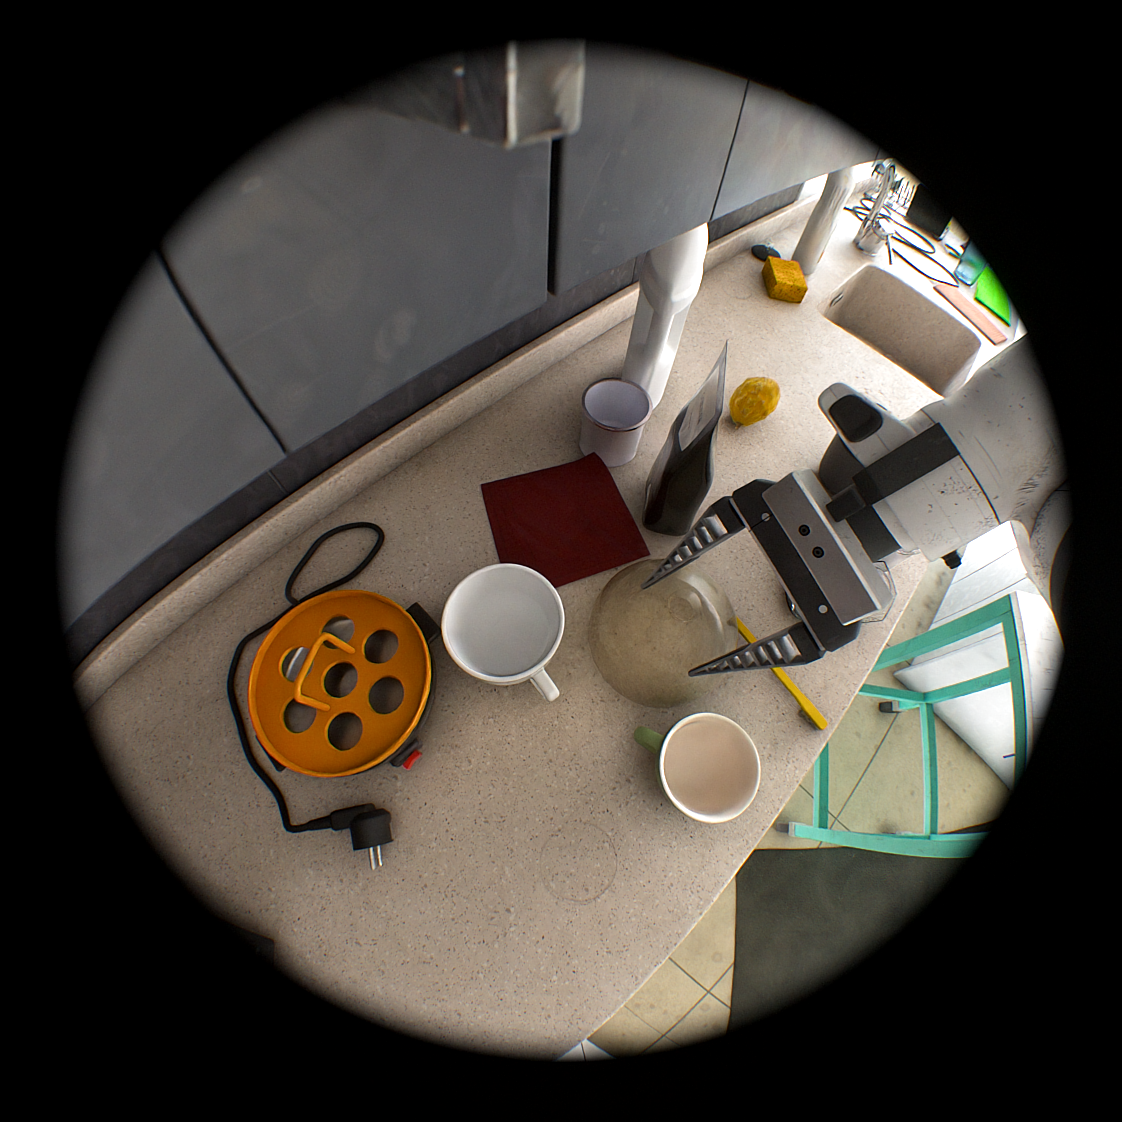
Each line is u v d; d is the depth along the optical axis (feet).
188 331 0.203
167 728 1.345
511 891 1.222
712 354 2.312
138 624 1.348
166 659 1.451
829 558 0.783
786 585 1.038
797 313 2.553
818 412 2.168
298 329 0.250
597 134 0.298
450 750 1.394
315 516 1.702
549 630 1.498
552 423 2.030
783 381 2.254
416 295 0.295
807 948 3.345
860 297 3.182
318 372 0.280
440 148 0.231
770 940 3.393
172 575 1.419
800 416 2.145
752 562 1.758
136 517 0.243
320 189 0.203
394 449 1.786
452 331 0.341
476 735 1.419
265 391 0.260
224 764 1.316
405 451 1.843
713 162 0.415
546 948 1.155
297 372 0.268
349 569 1.655
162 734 1.334
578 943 1.165
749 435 2.064
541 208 0.316
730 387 2.205
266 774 1.304
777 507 0.841
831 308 2.969
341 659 1.298
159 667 1.435
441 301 0.314
